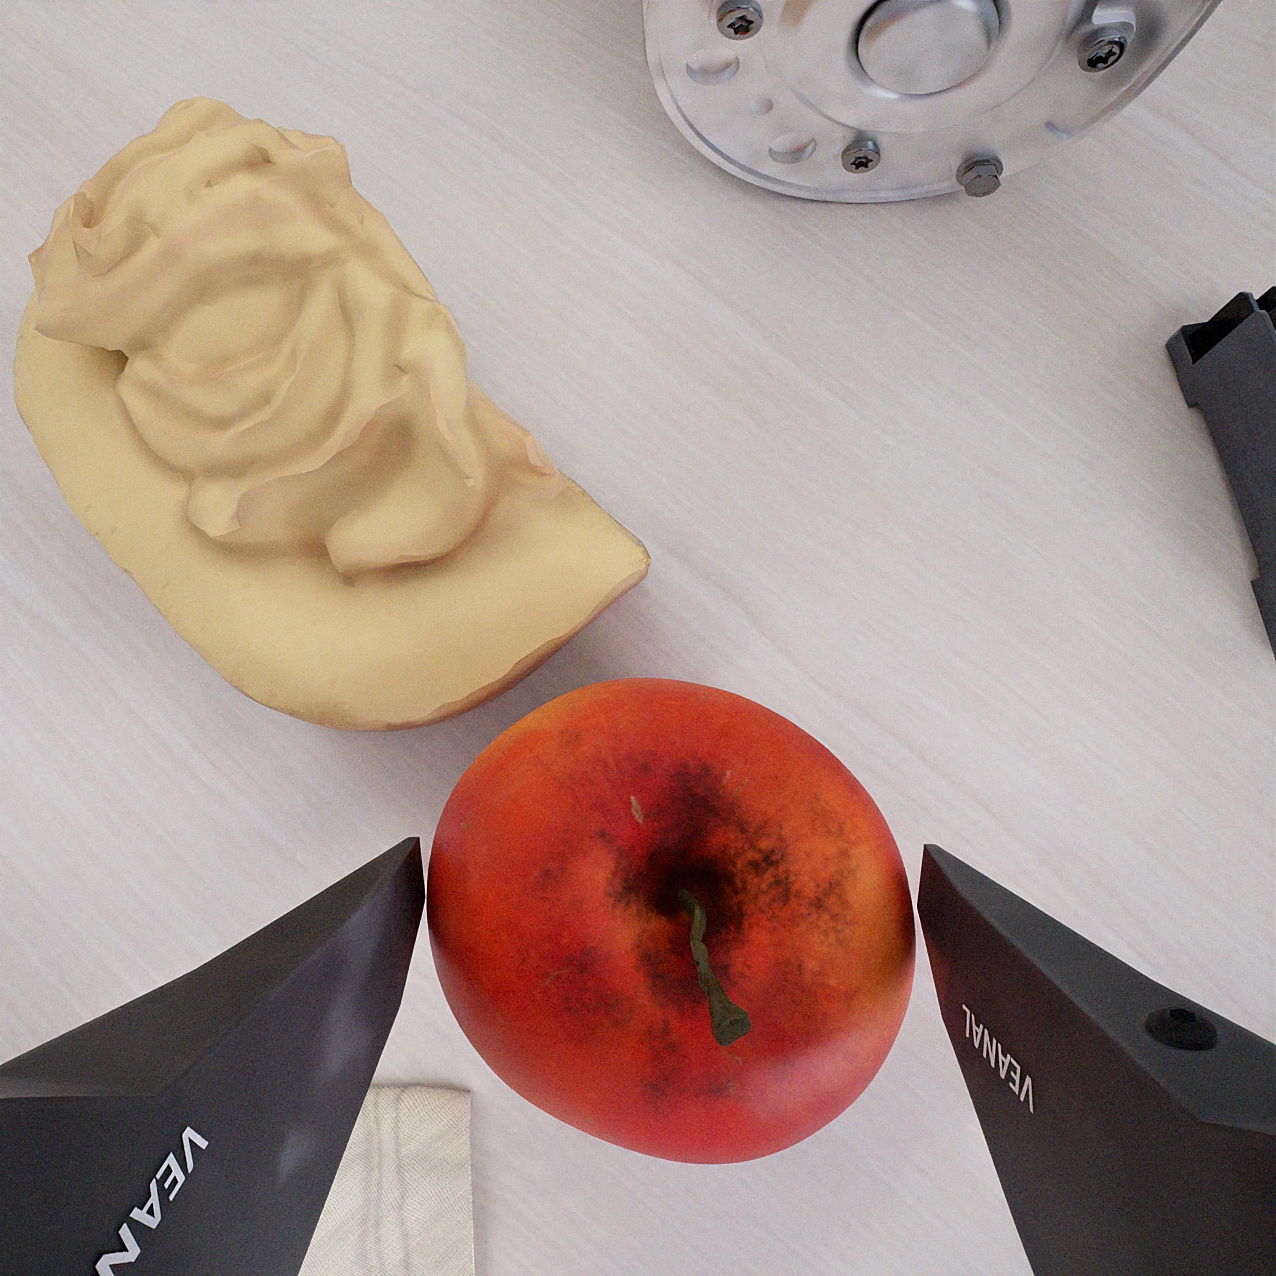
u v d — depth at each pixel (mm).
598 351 181
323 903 104
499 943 106
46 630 174
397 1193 147
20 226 194
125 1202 65
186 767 167
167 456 143
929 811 160
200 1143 73
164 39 204
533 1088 108
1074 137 163
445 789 164
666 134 191
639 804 110
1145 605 166
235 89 199
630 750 112
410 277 128
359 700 139
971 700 164
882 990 107
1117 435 173
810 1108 105
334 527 136
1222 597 166
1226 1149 60
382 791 165
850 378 178
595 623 169
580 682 167
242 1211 80
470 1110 153
